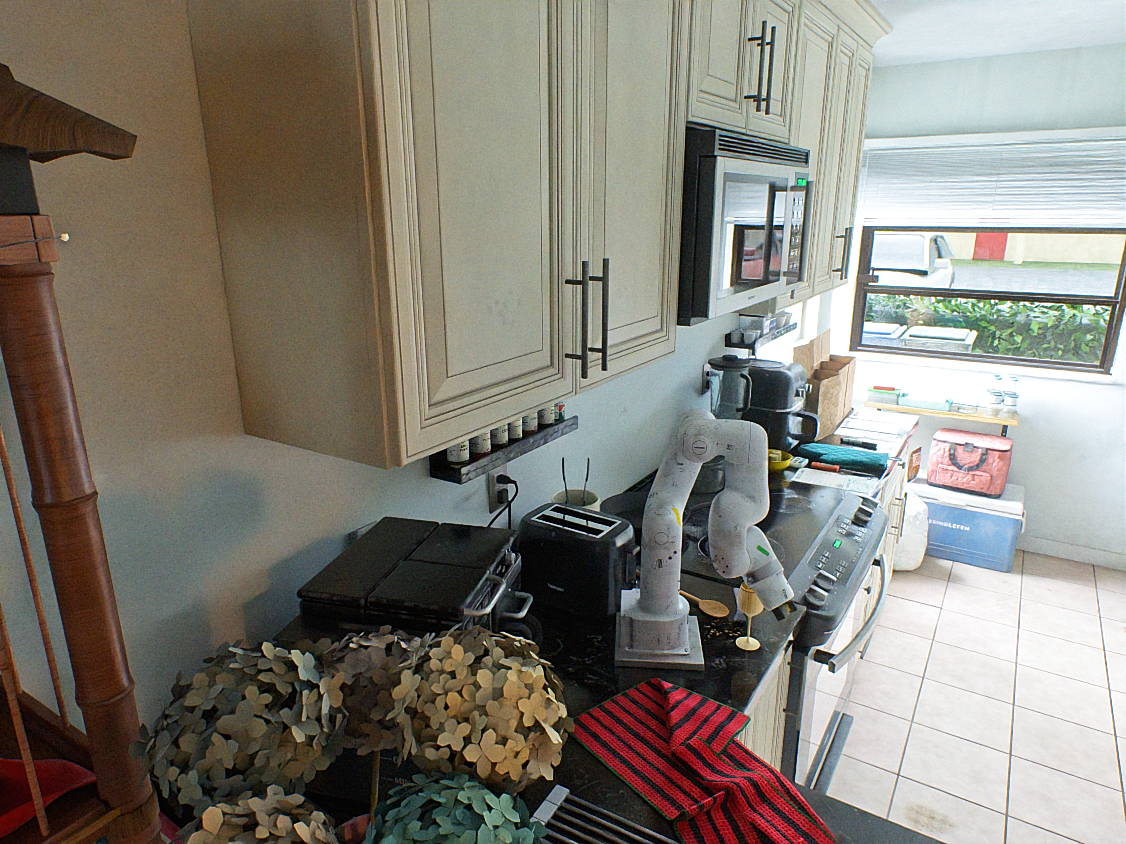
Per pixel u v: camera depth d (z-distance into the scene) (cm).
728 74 171.9
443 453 154.1
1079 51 336.3
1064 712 271.3
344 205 90.7
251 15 91.3
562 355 128.2
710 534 140.5
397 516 146.6
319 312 98.0
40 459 50.6
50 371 49.7
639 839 106.2
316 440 105.0
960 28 297.3
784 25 199.4
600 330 138.9
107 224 93.2
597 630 159.1
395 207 89.7
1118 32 307.6
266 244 100.4
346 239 92.0
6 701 70.7
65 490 51.6
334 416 101.6
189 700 48.7
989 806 229.3
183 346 104.0
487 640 55.3
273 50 90.8
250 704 47.9
